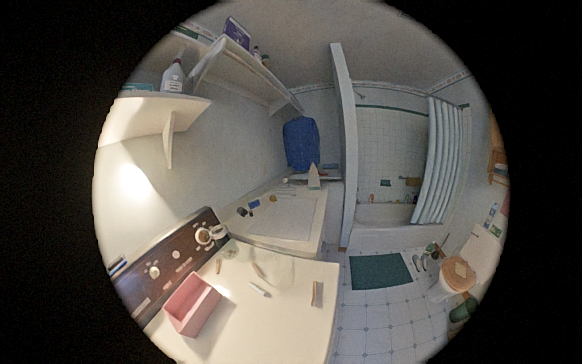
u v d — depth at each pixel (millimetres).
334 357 235
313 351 82
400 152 1214
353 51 476
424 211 786
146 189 179
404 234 955
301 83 1183
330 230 1376
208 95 371
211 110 432
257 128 900
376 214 1621
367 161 1451
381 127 1183
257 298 206
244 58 296
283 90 778
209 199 521
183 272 196
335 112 1314
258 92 730
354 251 1251
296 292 227
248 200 843
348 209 1057
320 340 104
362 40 304
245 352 66
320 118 1413
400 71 517
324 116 1384
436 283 346
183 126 272
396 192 1455
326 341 100
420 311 289
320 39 385
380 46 299
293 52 558
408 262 826
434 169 619
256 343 92
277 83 648
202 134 425
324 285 239
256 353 70
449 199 594
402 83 720
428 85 459
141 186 156
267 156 1110
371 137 1295
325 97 1251
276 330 129
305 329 132
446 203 617
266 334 117
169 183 289
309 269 296
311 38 378
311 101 1332
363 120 1234
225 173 632
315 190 1013
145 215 170
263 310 175
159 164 230
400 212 1462
